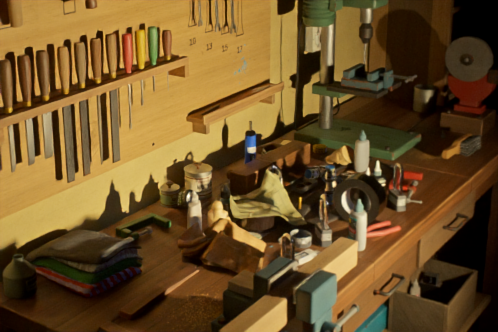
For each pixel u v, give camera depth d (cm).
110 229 217.0
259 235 209.6
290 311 156.4
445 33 307.6
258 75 265.1
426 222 217.3
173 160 240.4
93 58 198.3
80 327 172.2
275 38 273.4
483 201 391.4
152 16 218.8
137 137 222.4
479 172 246.1
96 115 208.2
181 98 234.9
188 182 233.4
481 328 312.9
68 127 195.7
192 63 236.2
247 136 248.7
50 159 198.1
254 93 253.7
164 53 220.2
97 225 218.8
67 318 175.7
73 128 202.5
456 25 382.0
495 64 359.9
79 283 185.7
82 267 188.1
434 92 300.1
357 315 197.9
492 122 281.9
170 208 228.5
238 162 260.4
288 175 248.5
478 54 270.0
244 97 254.3
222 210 210.0
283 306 153.8
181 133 237.8
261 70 266.0
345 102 322.4
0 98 182.7
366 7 255.4
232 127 262.1
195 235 204.3
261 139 277.3
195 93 239.8
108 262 190.4
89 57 202.6
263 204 216.8
